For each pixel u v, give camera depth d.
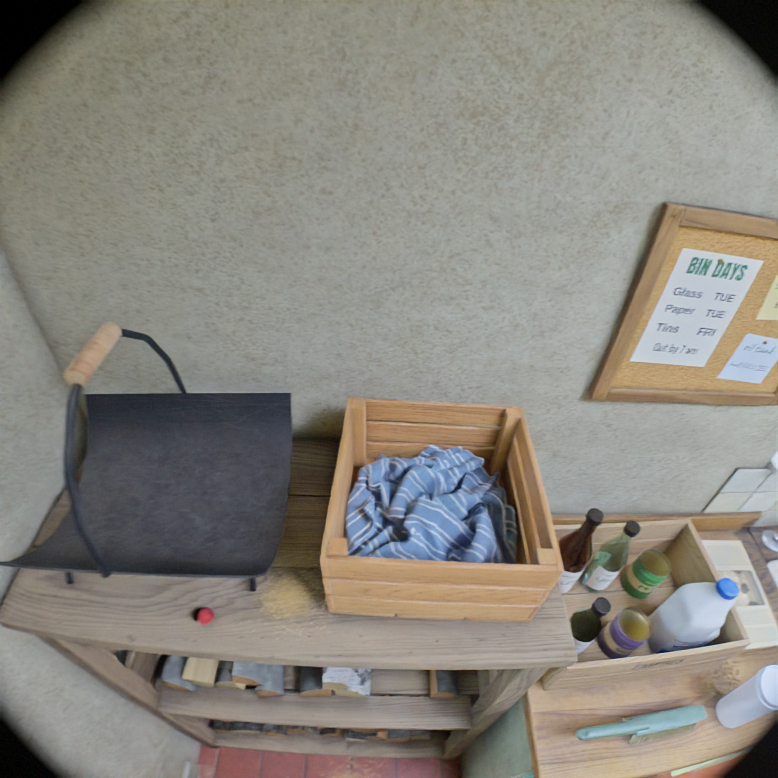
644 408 0.831
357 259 0.640
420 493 0.747
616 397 0.788
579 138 0.524
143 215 0.594
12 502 0.664
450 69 0.478
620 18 0.429
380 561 0.523
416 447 0.813
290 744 1.366
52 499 0.765
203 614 0.596
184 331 0.726
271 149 0.540
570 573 0.873
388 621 0.624
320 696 1.034
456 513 0.699
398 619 0.627
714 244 0.598
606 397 0.790
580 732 0.705
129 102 0.495
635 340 0.715
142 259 0.639
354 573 0.542
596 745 0.743
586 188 0.565
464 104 0.504
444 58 0.471
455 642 0.604
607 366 0.741
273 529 0.684
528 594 0.563
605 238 0.611
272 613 0.626
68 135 0.515
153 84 0.483
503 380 0.789
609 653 0.852
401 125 0.521
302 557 0.696
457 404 0.741
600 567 0.905
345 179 0.566
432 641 0.604
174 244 0.624
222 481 0.747
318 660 0.581
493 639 0.607
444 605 0.594
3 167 0.534
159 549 0.630
